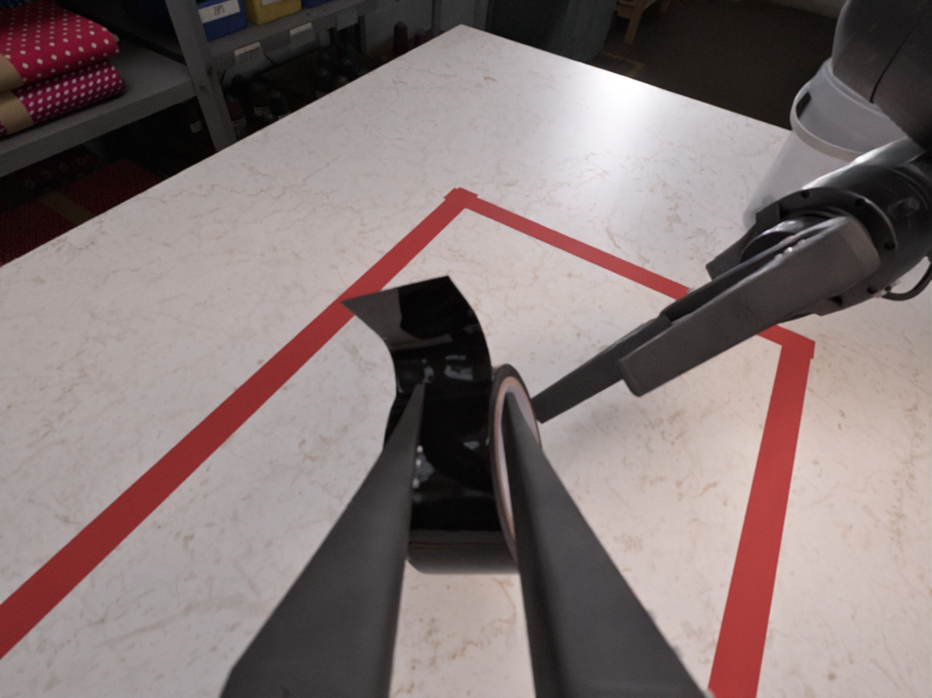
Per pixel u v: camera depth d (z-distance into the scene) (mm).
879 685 330
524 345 490
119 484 369
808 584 368
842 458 440
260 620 322
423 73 859
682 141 786
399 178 652
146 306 479
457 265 555
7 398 405
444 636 326
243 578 337
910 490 426
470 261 561
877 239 287
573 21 2545
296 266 532
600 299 541
